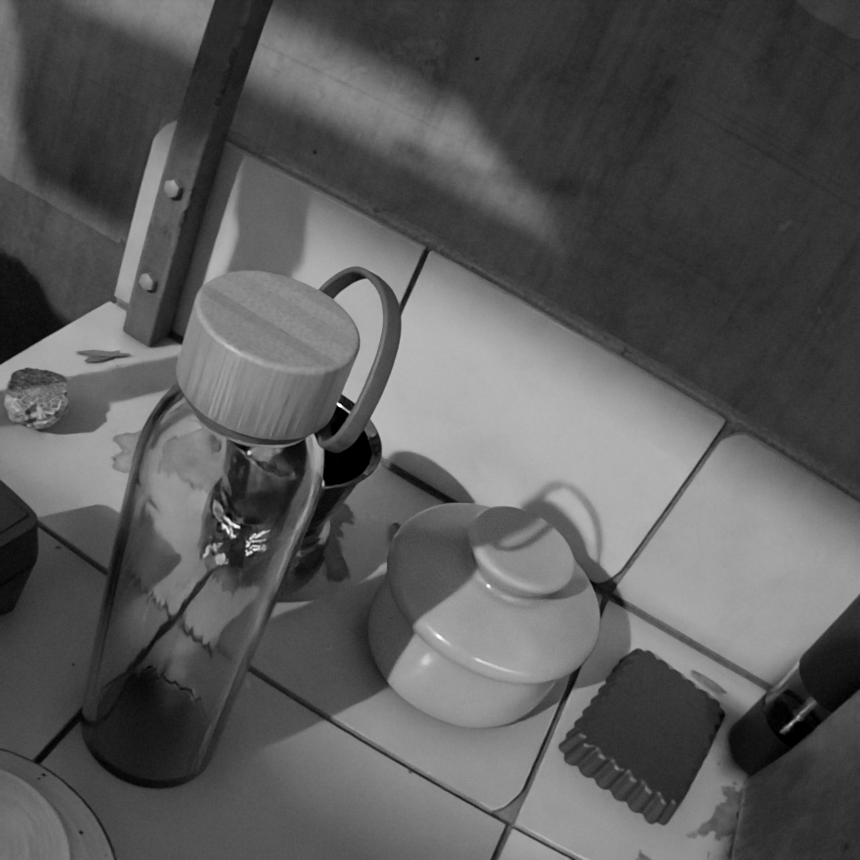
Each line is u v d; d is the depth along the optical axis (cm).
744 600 58.2
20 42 132.3
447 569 46.9
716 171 105.4
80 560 48.0
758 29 95.8
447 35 109.6
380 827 42.7
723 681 59.3
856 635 47.3
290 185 57.0
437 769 46.5
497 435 59.6
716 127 103.0
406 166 119.7
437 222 121.8
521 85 109.3
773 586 56.9
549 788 48.0
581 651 46.9
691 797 50.7
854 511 52.6
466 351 57.7
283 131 123.7
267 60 119.6
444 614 45.1
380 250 56.8
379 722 47.5
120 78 128.9
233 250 60.6
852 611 48.2
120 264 144.4
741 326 112.8
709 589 58.8
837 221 102.3
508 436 59.3
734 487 55.0
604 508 59.1
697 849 47.8
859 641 47.1
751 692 59.4
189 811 39.6
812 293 107.4
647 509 57.9
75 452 53.6
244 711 45.0
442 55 111.1
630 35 101.7
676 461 55.7
